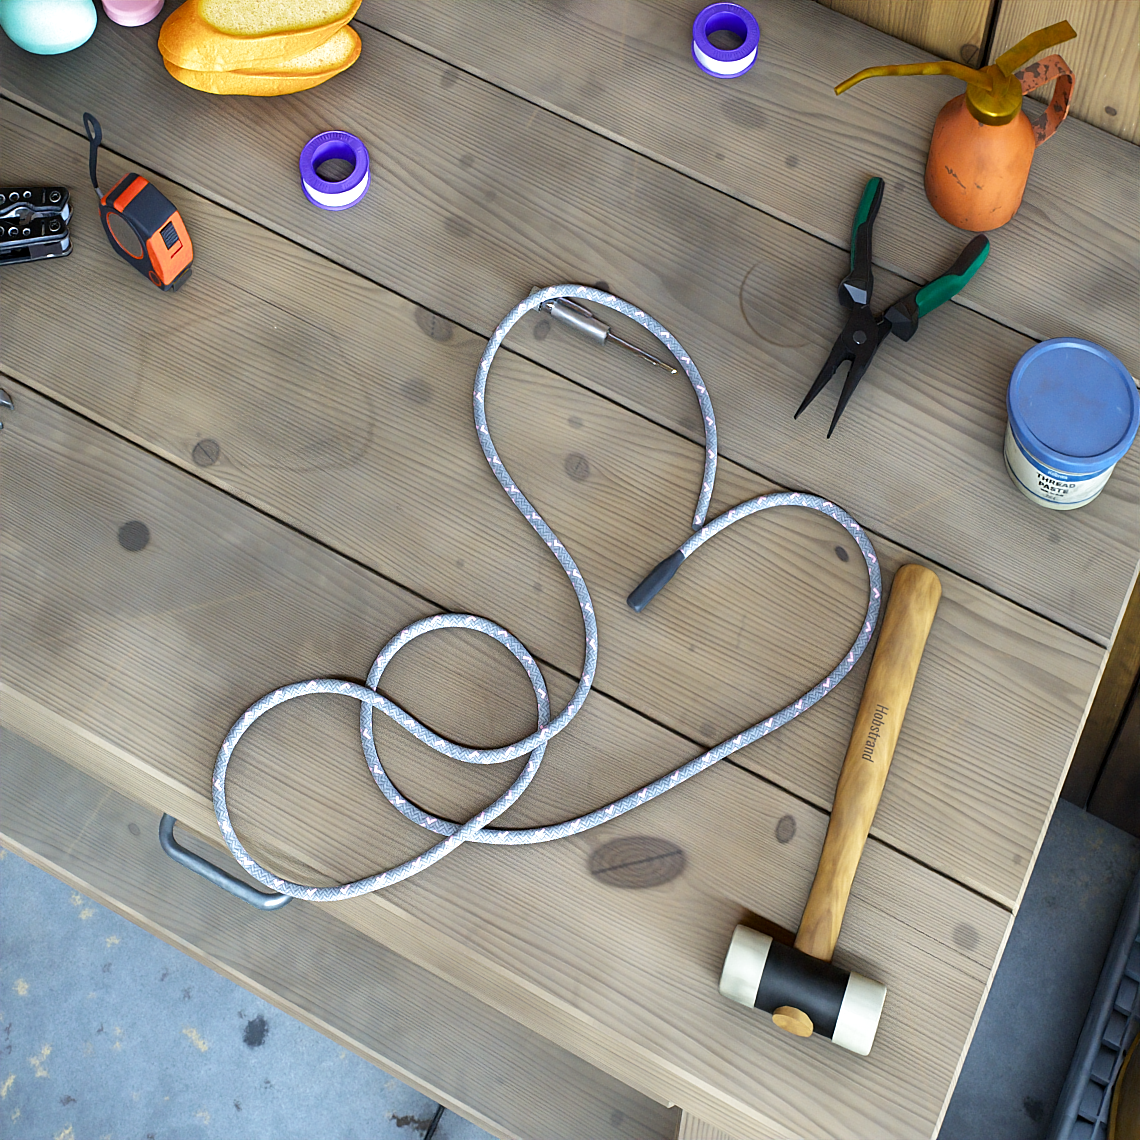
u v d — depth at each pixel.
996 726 1.514
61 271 1.668
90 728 1.501
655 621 1.545
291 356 1.638
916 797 1.489
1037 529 1.583
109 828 2.112
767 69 1.768
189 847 2.105
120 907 2.080
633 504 1.587
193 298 1.659
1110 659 2.233
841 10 1.804
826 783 1.492
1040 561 1.572
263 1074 2.296
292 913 2.078
